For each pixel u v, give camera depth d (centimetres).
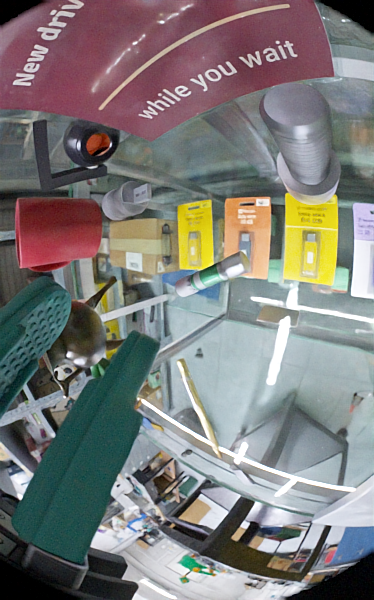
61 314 6.6
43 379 104.5
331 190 5.8
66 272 121.9
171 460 175.6
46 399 77.7
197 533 36.9
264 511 47.6
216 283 11.8
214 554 18.1
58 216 16.2
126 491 198.9
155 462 187.4
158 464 206.0
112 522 165.9
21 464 57.1
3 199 67.1
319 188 6.0
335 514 5.4
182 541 29.5
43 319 5.3
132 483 168.0
